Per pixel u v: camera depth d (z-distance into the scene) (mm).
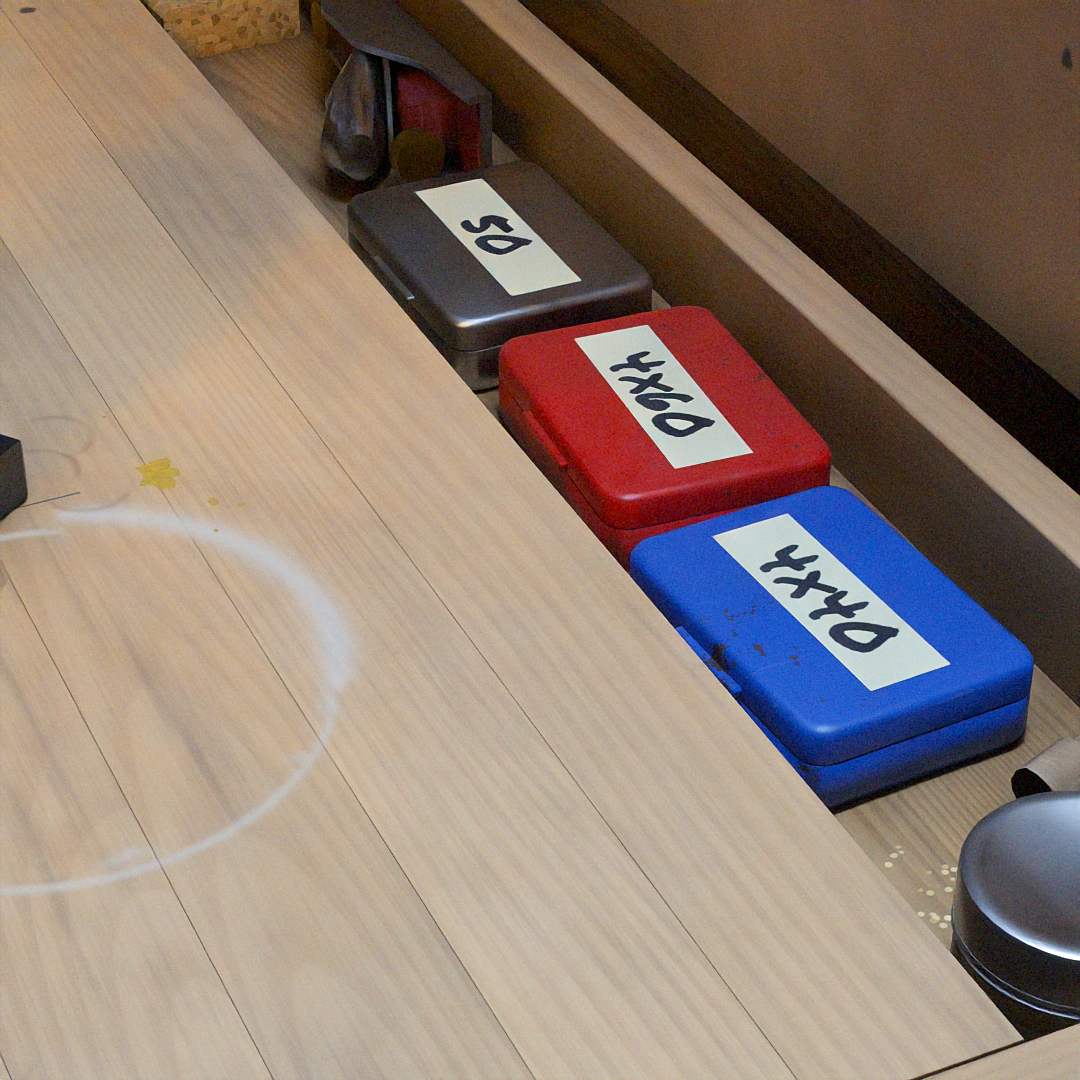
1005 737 797
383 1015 646
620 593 788
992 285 907
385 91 1089
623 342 936
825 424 927
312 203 1087
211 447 852
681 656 763
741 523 845
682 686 751
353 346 904
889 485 896
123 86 1070
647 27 1102
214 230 971
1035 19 846
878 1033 641
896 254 986
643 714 741
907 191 943
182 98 1061
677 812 707
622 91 1170
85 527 815
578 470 879
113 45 1101
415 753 727
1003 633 798
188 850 695
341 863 691
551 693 749
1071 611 810
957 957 702
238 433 859
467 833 700
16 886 683
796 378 939
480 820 705
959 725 784
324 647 766
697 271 991
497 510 823
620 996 651
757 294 951
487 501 827
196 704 745
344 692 749
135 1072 630
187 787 715
